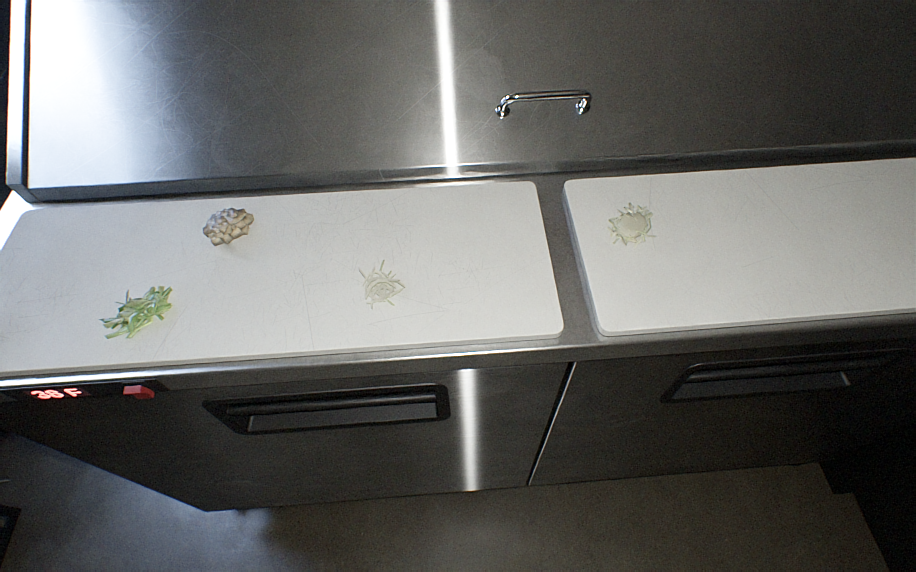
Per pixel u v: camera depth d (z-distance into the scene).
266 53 0.712
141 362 0.553
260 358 0.565
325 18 0.720
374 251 0.637
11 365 0.550
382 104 0.709
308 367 0.565
